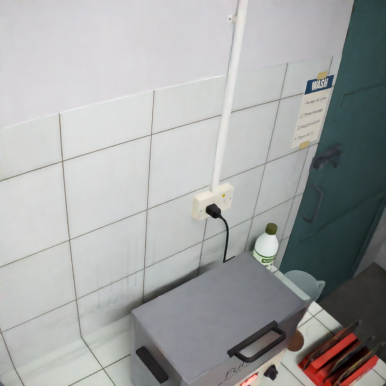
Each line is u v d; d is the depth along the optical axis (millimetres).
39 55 672
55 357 1094
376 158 1832
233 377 905
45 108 734
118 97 819
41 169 794
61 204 869
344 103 1370
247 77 1006
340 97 1334
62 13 656
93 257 1015
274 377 1027
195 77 911
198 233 1232
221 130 1033
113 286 1122
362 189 1915
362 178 1845
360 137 1612
